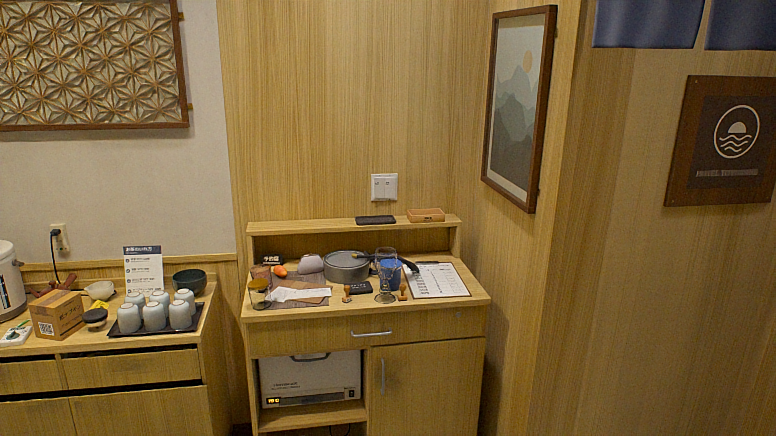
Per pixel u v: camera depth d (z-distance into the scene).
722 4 0.971
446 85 2.097
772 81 1.558
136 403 1.804
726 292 1.825
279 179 2.095
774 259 1.818
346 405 2.052
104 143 1.925
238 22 1.876
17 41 1.752
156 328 1.771
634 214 1.641
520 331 1.867
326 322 1.790
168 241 2.093
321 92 2.014
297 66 1.965
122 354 1.738
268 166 2.069
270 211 2.131
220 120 1.978
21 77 1.791
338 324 1.801
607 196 1.598
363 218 2.173
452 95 2.115
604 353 1.808
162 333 1.766
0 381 1.684
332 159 2.109
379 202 2.208
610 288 1.719
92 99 1.852
